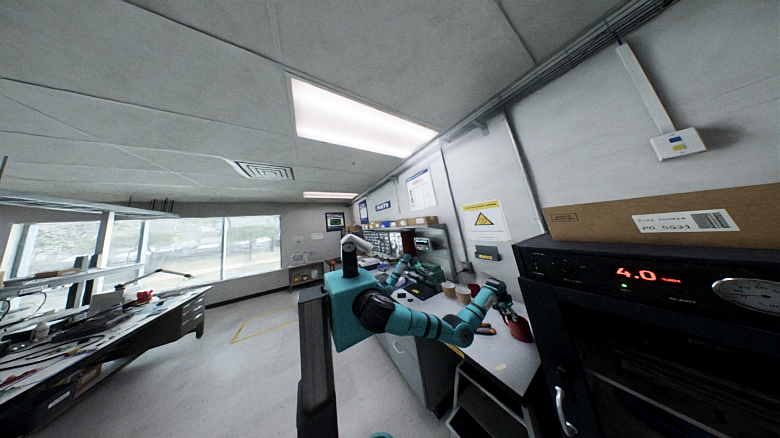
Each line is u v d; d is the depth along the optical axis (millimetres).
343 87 831
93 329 1123
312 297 524
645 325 501
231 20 539
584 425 370
